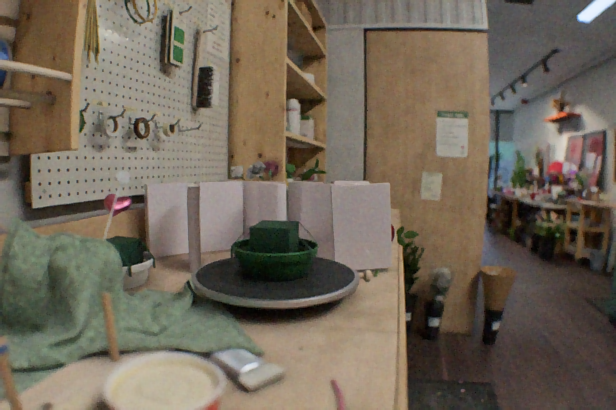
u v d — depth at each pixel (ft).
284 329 1.707
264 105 4.550
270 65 4.458
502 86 21.807
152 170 3.207
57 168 2.168
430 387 5.898
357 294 2.203
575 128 17.269
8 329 1.388
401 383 1.227
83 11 1.616
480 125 7.316
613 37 10.661
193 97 3.734
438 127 7.567
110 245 1.573
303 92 6.403
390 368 1.339
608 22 9.584
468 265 7.776
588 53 13.068
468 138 7.427
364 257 2.690
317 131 7.172
